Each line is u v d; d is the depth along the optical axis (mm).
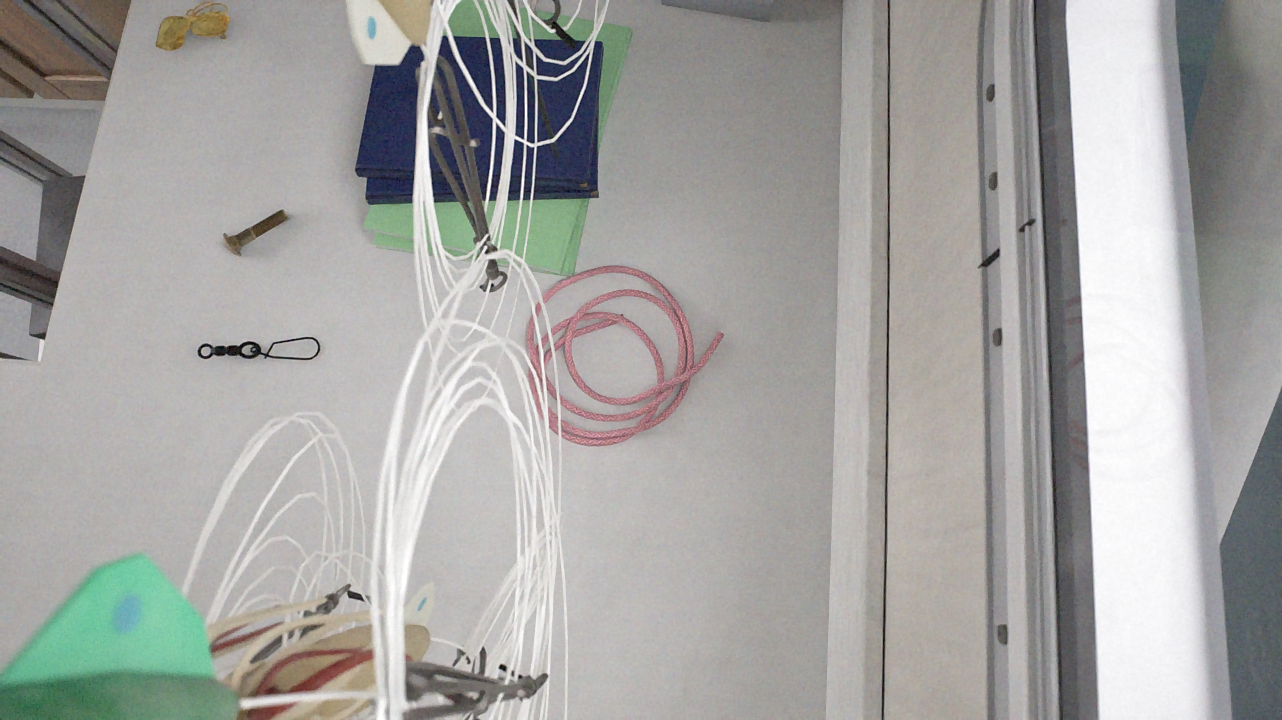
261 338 664
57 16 1096
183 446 647
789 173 668
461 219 657
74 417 659
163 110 721
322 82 717
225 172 702
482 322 655
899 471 478
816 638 584
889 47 575
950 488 386
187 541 629
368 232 680
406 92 664
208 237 689
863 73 588
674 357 639
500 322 654
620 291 648
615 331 646
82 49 1170
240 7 741
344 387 650
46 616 622
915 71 499
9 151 1435
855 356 554
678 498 613
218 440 646
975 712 334
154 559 627
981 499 345
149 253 689
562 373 641
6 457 654
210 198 697
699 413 627
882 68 568
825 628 585
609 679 586
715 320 643
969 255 381
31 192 1747
